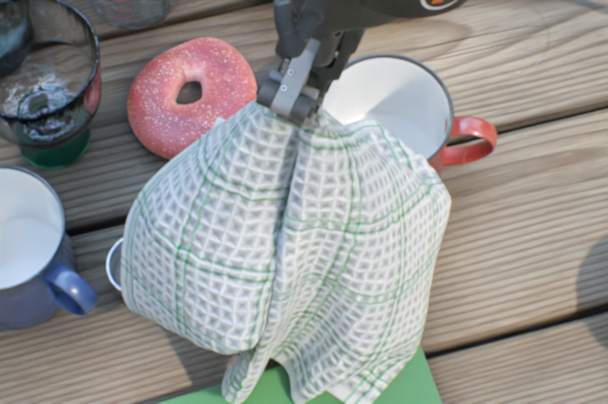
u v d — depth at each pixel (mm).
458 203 1105
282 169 866
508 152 1121
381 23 704
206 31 1163
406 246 939
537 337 1063
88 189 1110
